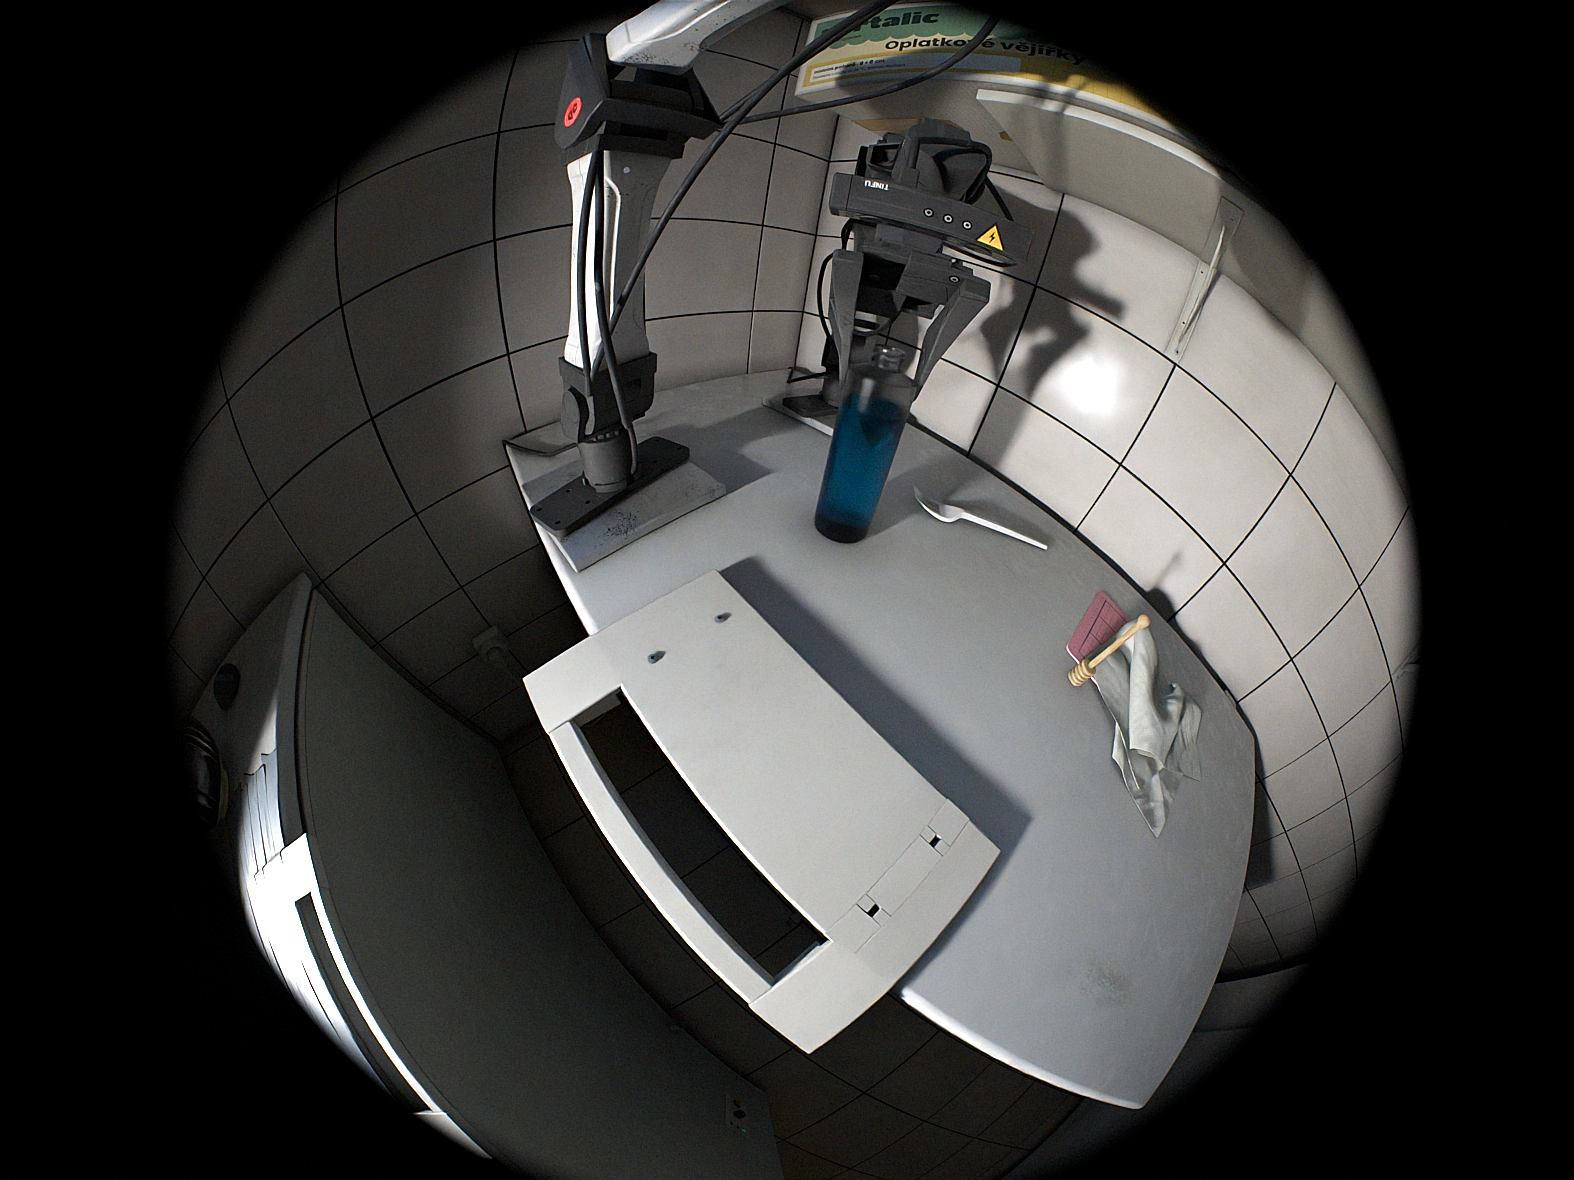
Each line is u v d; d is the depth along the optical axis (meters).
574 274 0.178
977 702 0.285
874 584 0.352
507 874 0.486
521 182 0.172
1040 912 0.174
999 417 0.538
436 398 0.335
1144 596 0.463
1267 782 0.261
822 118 0.278
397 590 0.448
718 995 0.602
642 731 1.048
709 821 0.916
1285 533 0.197
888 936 0.163
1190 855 0.182
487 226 0.198
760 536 0.373
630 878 0.775
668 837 0.868
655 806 0.916
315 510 0.235
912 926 0.167
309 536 0.240
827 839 0.201
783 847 0.195
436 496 0.432
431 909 0.227
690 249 0.441
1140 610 0.410
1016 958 0.152
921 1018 0.573
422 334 0.249
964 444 0.619
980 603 0.358
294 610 0.201
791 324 0.710
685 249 0.436
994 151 0.184
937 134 0.089
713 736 0.234
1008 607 0.361
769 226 0.478
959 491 0.499
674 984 0.604
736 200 0.397
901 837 0.205
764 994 0.136
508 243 0.244
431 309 0.233
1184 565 0.380
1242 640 0.311
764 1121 0.247
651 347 0.554
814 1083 0.425
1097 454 0.435
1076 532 0.528
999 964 0.151
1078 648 0.337
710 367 0.673
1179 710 0.258
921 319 0.531
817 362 0.760
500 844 0.544
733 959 0.150
